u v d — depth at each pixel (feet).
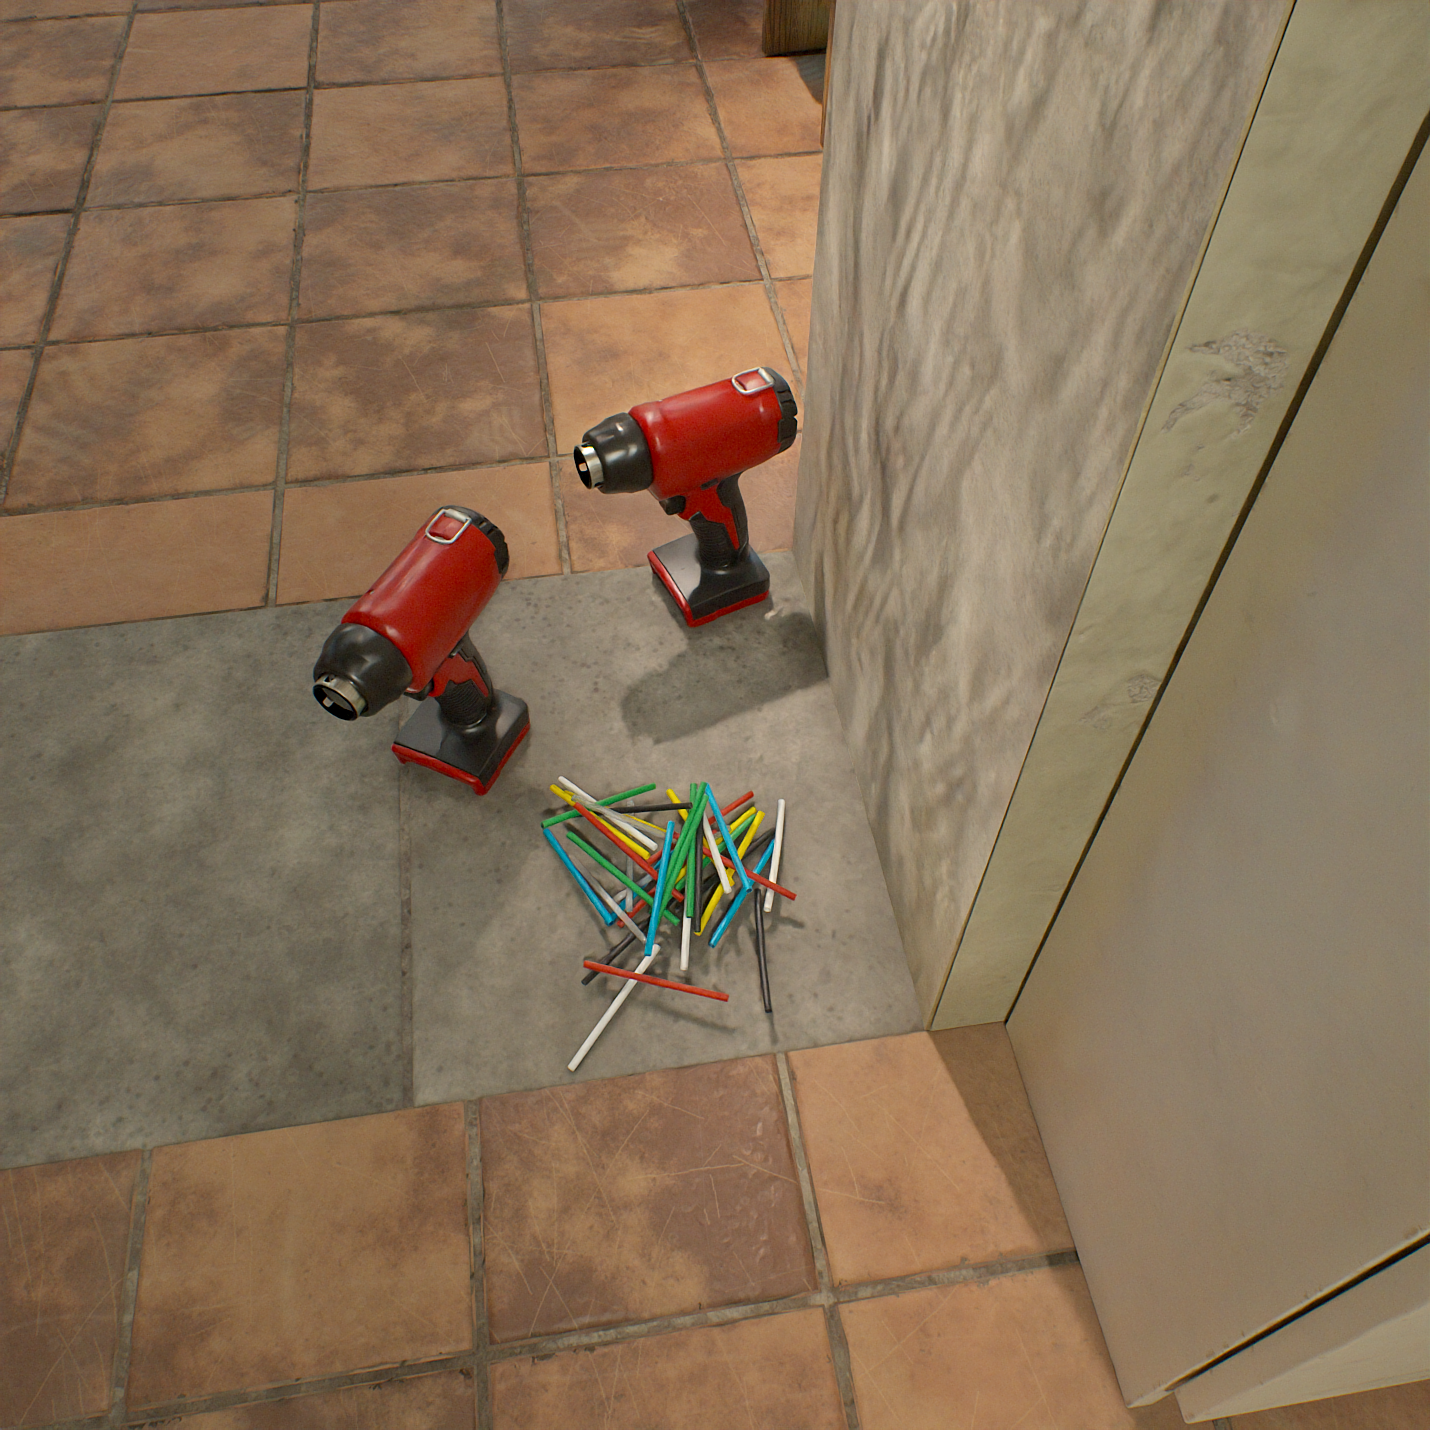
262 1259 2.389
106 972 2.749
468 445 3.821
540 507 3.655
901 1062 2.633
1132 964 1.975
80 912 2.839
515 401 3.949
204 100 5.107
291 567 3.504
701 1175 2.489
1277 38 1.042
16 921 2.824
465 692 2.910
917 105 1.993
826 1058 2.638
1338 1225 1.475
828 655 3.231
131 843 2.952
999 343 1.746
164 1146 2.524
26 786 3.049
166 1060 2.627
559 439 3.842
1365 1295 1.448
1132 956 1.971
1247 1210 1.695
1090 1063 2.208
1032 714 1.819
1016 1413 2.238
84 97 5.117
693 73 5.266
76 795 3.034
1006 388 1.740
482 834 2.972
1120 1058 2.070
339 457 3.787
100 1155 2.514
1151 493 1.453
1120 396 1.398
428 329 4.175
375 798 3.034
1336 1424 2.228
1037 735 1.821
